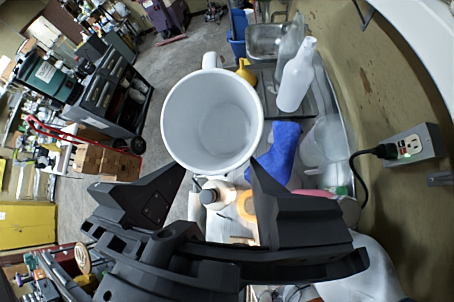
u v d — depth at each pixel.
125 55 1.969
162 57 2.027
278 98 0.393
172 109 0.100
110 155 1.098
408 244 0.128
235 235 0.369
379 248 0.129
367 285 0.097
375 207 0.236
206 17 2.019
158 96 1.762
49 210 1.594
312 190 0.251
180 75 1.782
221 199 0.279
